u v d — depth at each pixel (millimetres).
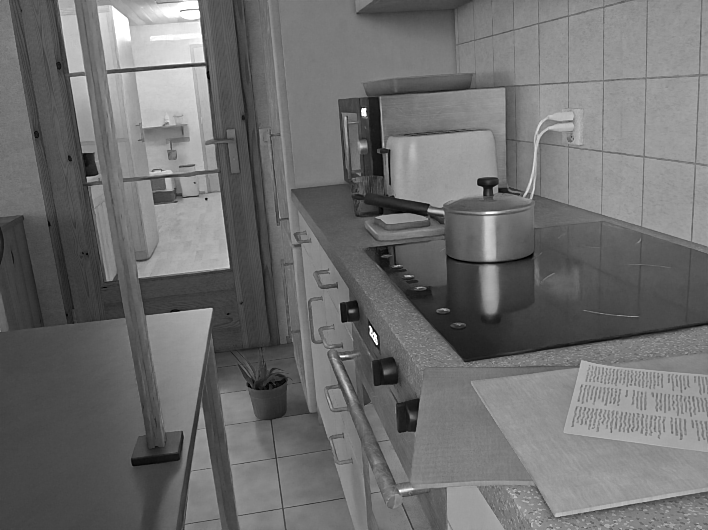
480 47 1987
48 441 878
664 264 995
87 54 697
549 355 708
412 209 1167
